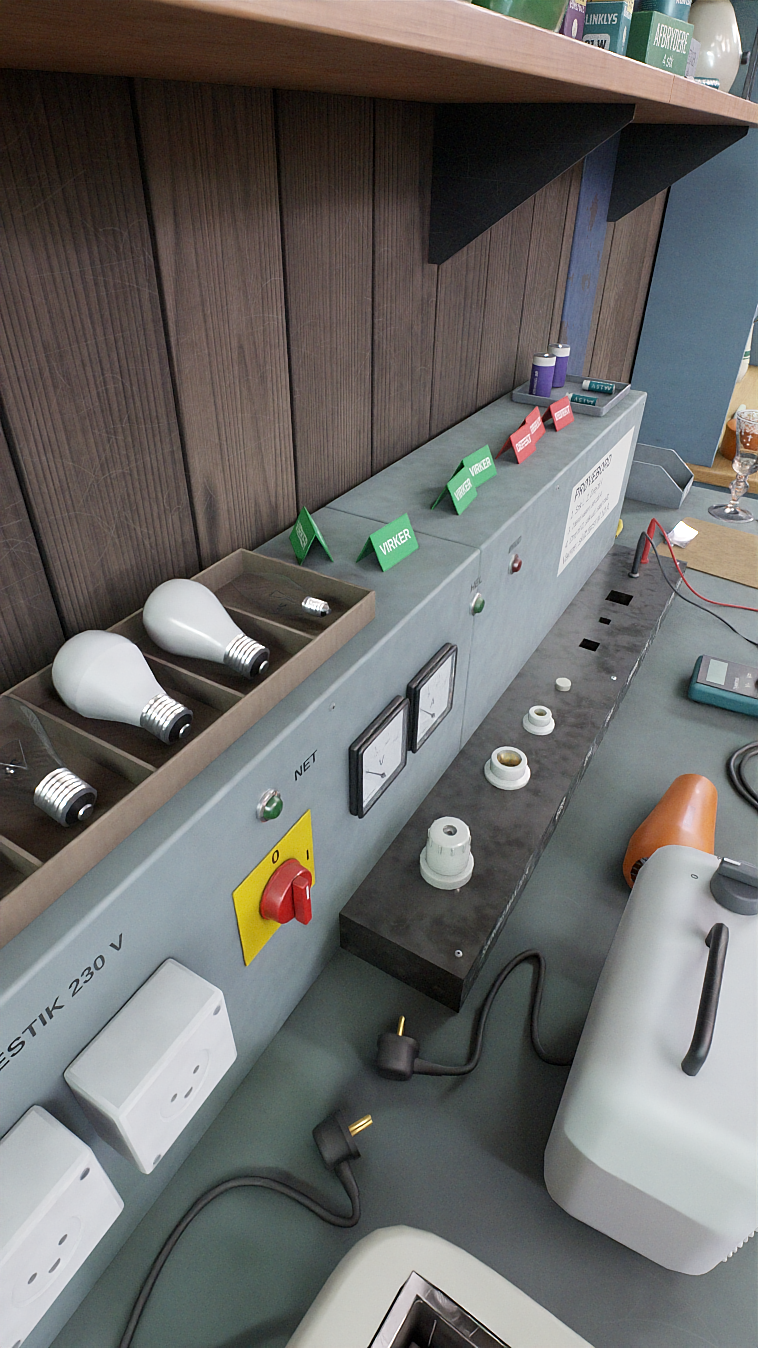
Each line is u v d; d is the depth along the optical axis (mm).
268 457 689
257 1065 619
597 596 1146
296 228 619
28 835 403
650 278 1722
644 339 1782
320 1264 507
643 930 484
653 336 1768
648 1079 404
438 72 397
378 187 699
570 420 1003
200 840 431
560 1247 516
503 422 1001
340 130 626
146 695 451
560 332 1282
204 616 505
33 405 463
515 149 711
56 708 492
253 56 330
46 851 394
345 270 697
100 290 477
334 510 761
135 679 453
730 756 937
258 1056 618
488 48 351
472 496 785
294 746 495
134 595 595
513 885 703
